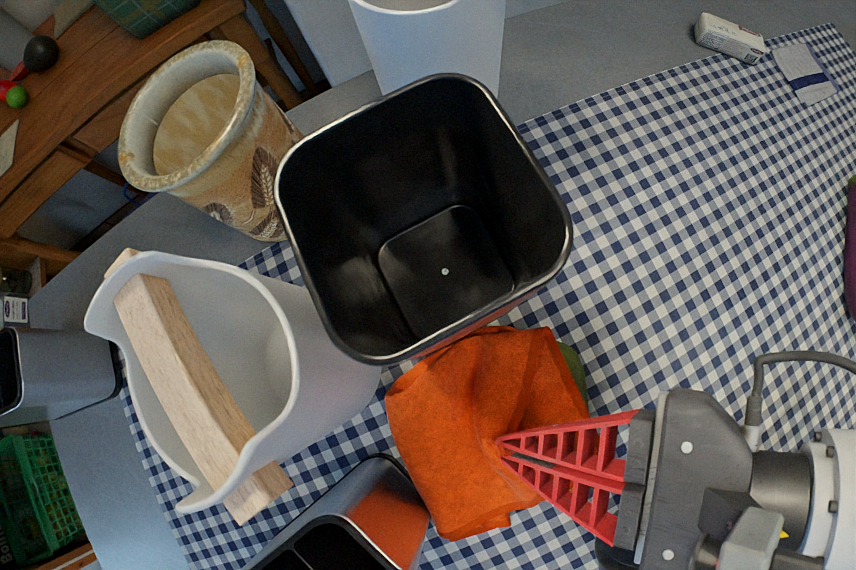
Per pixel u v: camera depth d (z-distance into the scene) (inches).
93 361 11.33
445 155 9.26
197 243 13.74
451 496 10.85
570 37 15.32
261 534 11.62
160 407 6.71
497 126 6.50
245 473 4.72
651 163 14.12
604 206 13.79
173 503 11.73
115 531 11.34
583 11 15.66
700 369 12.66
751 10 16.09
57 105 17.08
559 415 10.01
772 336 12.81
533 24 15.47
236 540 11.53
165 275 6.19
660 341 12.88
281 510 11.83
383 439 12.38
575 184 13.95
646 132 14.38
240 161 8.57
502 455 9.15
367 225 10.68
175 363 5.27
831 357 5.11
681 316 13.03
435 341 5.49
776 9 16.23
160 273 6.02
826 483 4.20
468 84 6.33
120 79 17.49
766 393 12.41
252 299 9.89
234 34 20.84
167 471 11.98
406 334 11.09
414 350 5.46
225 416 5.46
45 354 9.10
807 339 12.75
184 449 6.49
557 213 6.00
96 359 11.53
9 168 16.34
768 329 12.87
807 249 13.45
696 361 12.72
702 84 14.90
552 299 13.20
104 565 10.93
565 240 5.74
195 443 5.03
